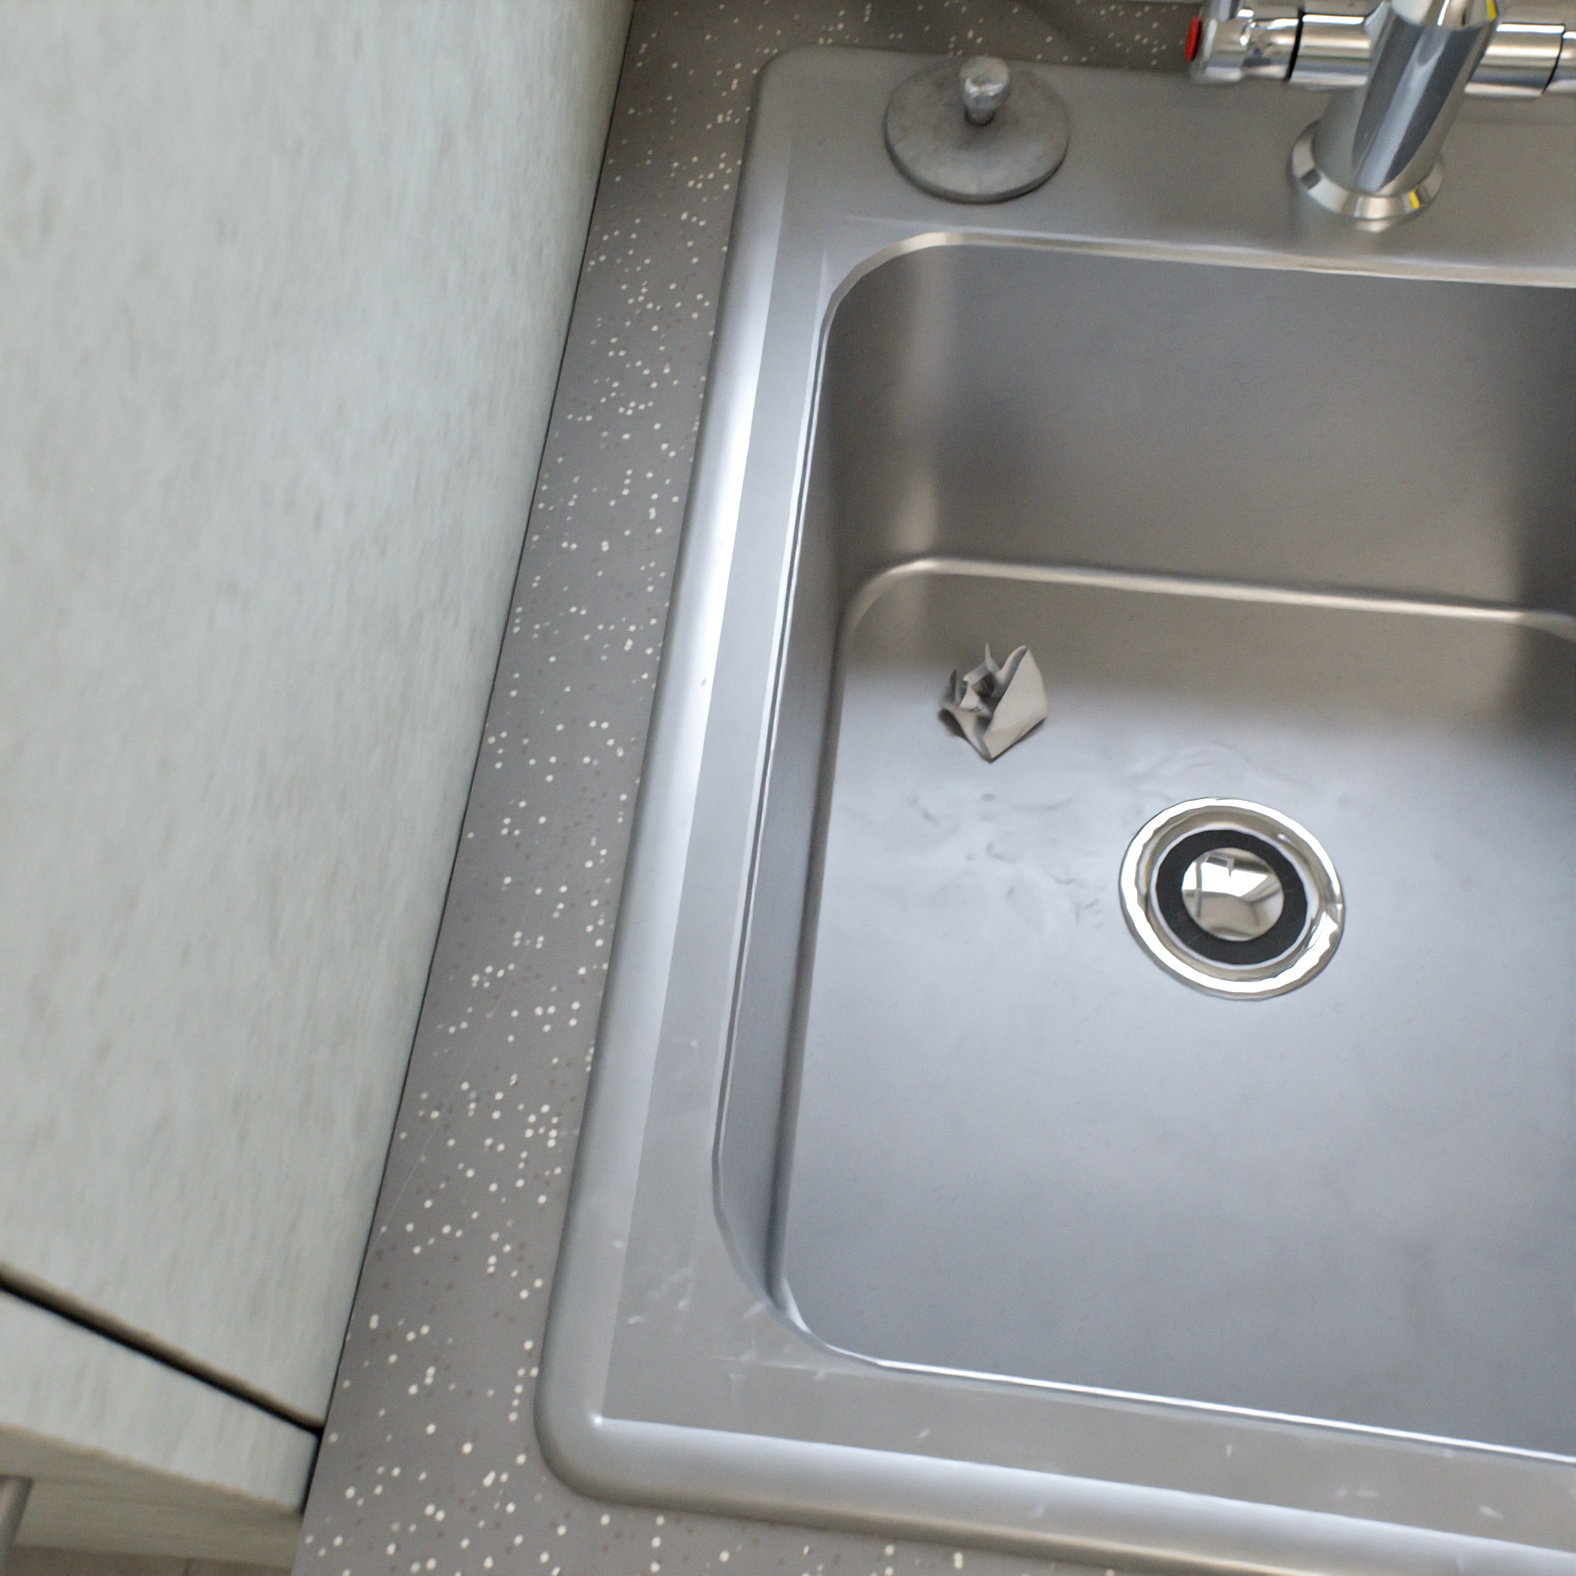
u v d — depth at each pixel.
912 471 0.712
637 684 0.526
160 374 0.268
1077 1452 0.425
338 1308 0.430
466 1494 0.421
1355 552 0.733
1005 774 0.717
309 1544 0.416
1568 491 0.690
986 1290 0.620
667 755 0.511
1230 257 0.608
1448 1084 0.659
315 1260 0.404
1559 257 0.606
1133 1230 0.631
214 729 0.304
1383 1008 0.672
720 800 0.506
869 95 0.639
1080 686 0.737
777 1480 0.420
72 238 0.238
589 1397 0.428
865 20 0.660
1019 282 0.624
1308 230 0.611
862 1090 0.653
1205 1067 0.660
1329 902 0.691
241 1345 0.358
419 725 0.444
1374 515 0.712
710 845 0.499
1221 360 0.647
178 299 0.273
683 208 0.616
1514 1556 0.417
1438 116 0.578
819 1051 0.660
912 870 0.696
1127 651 0.746
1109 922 0.687
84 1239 0.275
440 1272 0.445
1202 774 0.718
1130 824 0.707
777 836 0.546
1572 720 0.732
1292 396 0.659
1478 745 0.726
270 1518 0.456
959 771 0.717
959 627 0.750
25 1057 0.247
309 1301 0.403
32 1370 0.266
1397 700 0.736
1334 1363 0.612
